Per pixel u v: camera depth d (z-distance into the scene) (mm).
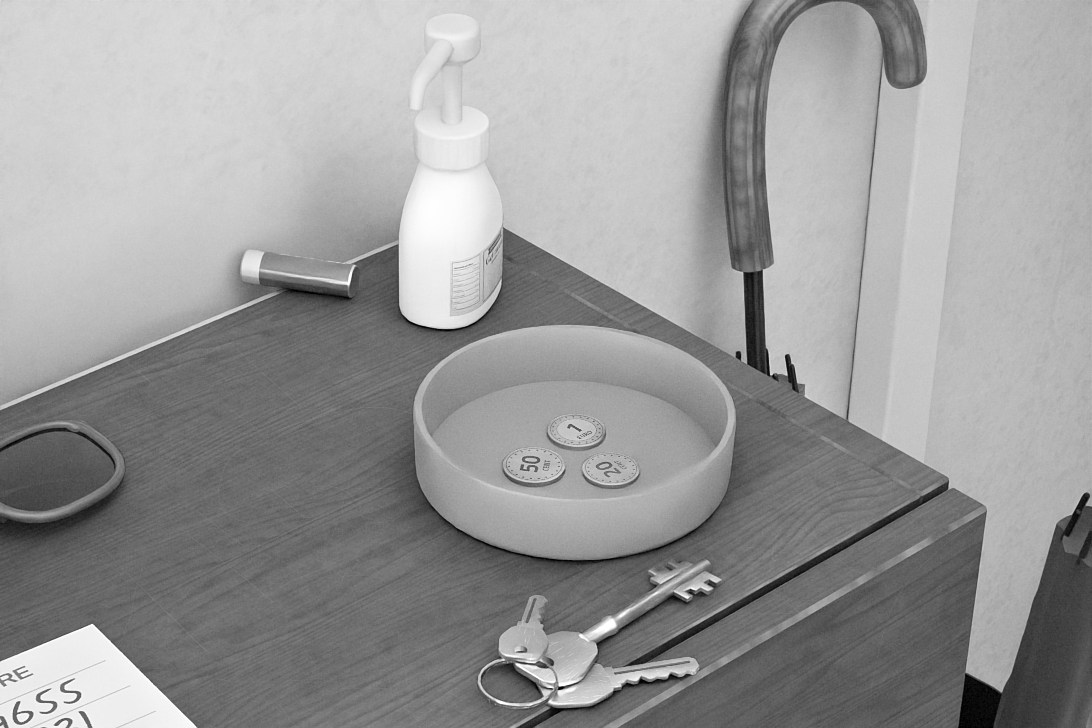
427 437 1035
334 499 1052
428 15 1207
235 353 1139
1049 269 1661
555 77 1281
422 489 1051
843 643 1027
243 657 969
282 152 1180
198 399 1109
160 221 1148
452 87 1122
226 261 1184
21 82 1068
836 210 1482
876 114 1471
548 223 1321
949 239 1515
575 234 1338
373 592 1002
